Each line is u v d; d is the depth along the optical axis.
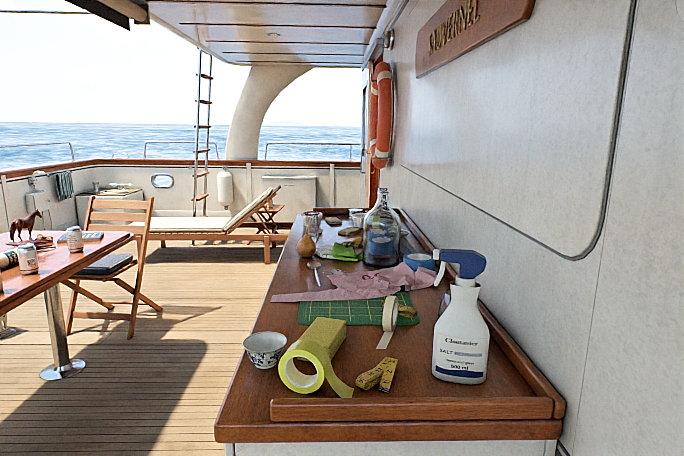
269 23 3.310
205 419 2.102
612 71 0.598
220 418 0.714
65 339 2.465
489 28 1.020
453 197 1.393
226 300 3.529
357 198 6.440
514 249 0.929
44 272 1.883
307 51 4.534
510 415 0.714
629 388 0.570
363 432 0.713
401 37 2.452
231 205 6.405
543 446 0.747
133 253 4.771
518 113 0.898
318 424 0.709
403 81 2.338
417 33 1.963
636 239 0.558
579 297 0.685
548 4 0.776
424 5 1.818
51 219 5.227
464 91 1.264
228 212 6.420
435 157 1.611
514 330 0.927
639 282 0.552
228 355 2.688
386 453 0.740
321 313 1.113
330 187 6.383
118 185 6.179
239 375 0.837
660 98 0.519
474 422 0.718
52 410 2.153
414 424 0.714
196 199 5.020
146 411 2.155
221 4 2.804
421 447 0.740
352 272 1.437
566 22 0.716
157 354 2.688
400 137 2.429
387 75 2.628
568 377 0.716
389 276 1.370
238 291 3.723
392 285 1.280
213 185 6.332
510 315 0.948
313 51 4.529
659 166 0.520
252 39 3.937
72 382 2.387
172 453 1.882
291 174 6.332
